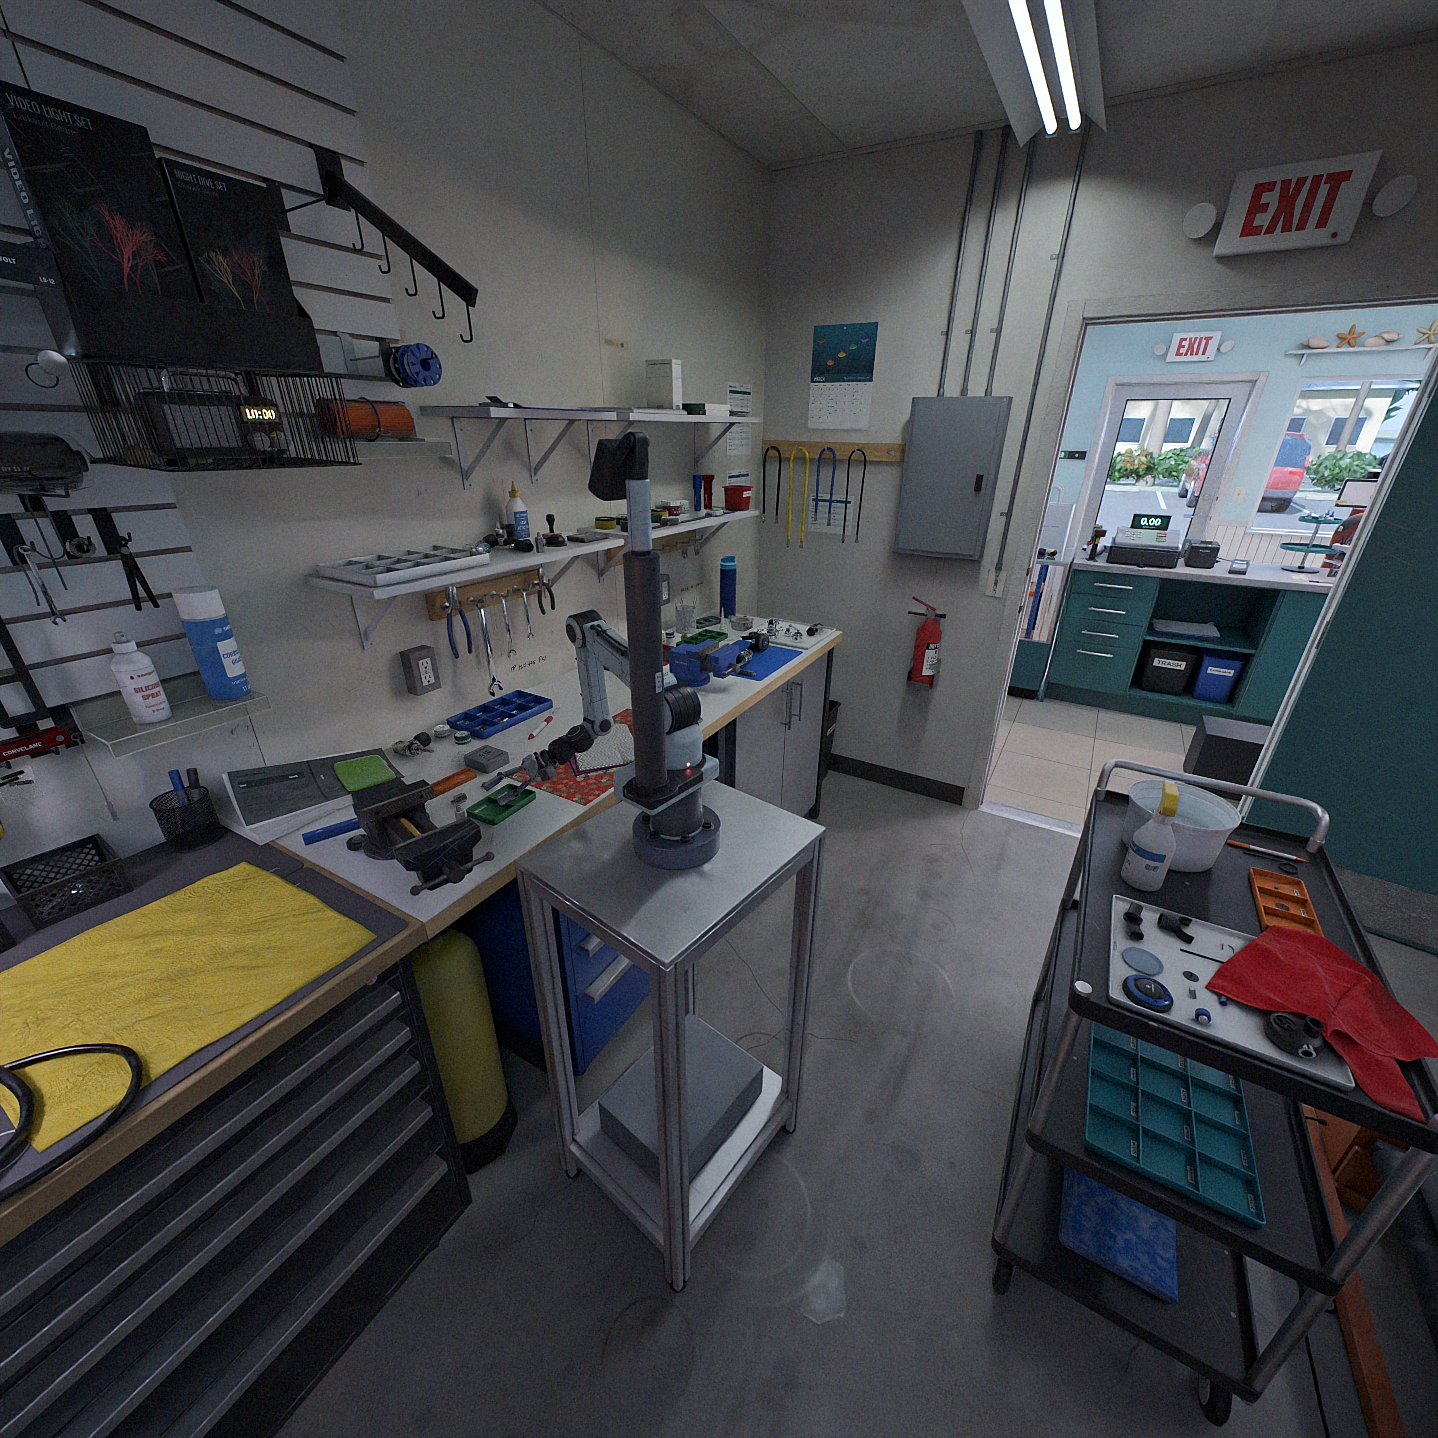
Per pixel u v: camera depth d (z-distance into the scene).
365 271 1.354
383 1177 1.181
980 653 2.849
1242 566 3.663
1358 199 1.840
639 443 0.835
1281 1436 1.218
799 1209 1.531
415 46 1.366
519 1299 1.372
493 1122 1.595
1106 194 2.121
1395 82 1.773
